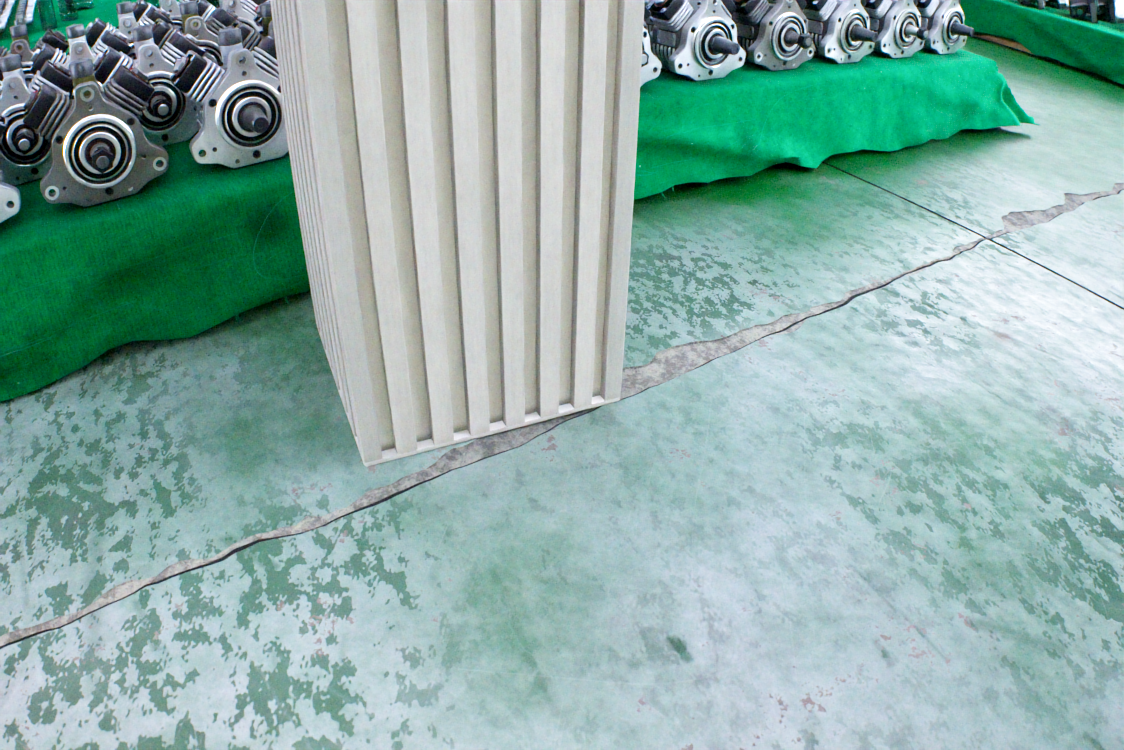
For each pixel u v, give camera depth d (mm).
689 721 489
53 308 746
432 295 624
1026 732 463
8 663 491
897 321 905
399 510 646
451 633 546
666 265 1007
